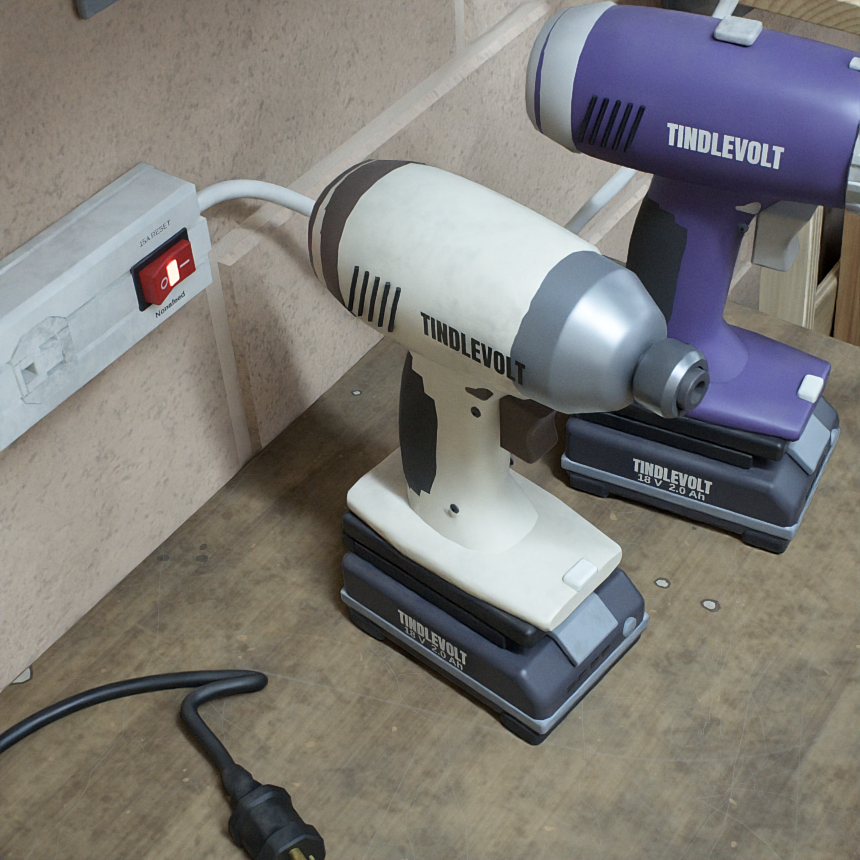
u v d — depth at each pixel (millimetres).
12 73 531
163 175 594
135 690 648
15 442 605
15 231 561
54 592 664
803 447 680
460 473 584
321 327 765
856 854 578
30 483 623
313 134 696
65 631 682
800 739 618
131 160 599
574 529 611
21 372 556
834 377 777
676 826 591
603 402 494
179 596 691
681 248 626
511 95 839
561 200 945
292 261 721
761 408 659
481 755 620
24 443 610
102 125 578
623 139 590
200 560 707
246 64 636
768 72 557
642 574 686
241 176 663
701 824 591
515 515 606
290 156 687
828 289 1271
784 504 669
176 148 619
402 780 613
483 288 496
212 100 627
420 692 645
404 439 594
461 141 812
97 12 549
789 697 633
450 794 607
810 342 798
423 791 609
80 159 575
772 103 555
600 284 487
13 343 538
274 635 672
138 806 611
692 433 674
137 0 569
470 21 776
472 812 600
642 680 643
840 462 732
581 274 490
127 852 595
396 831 596
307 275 736
